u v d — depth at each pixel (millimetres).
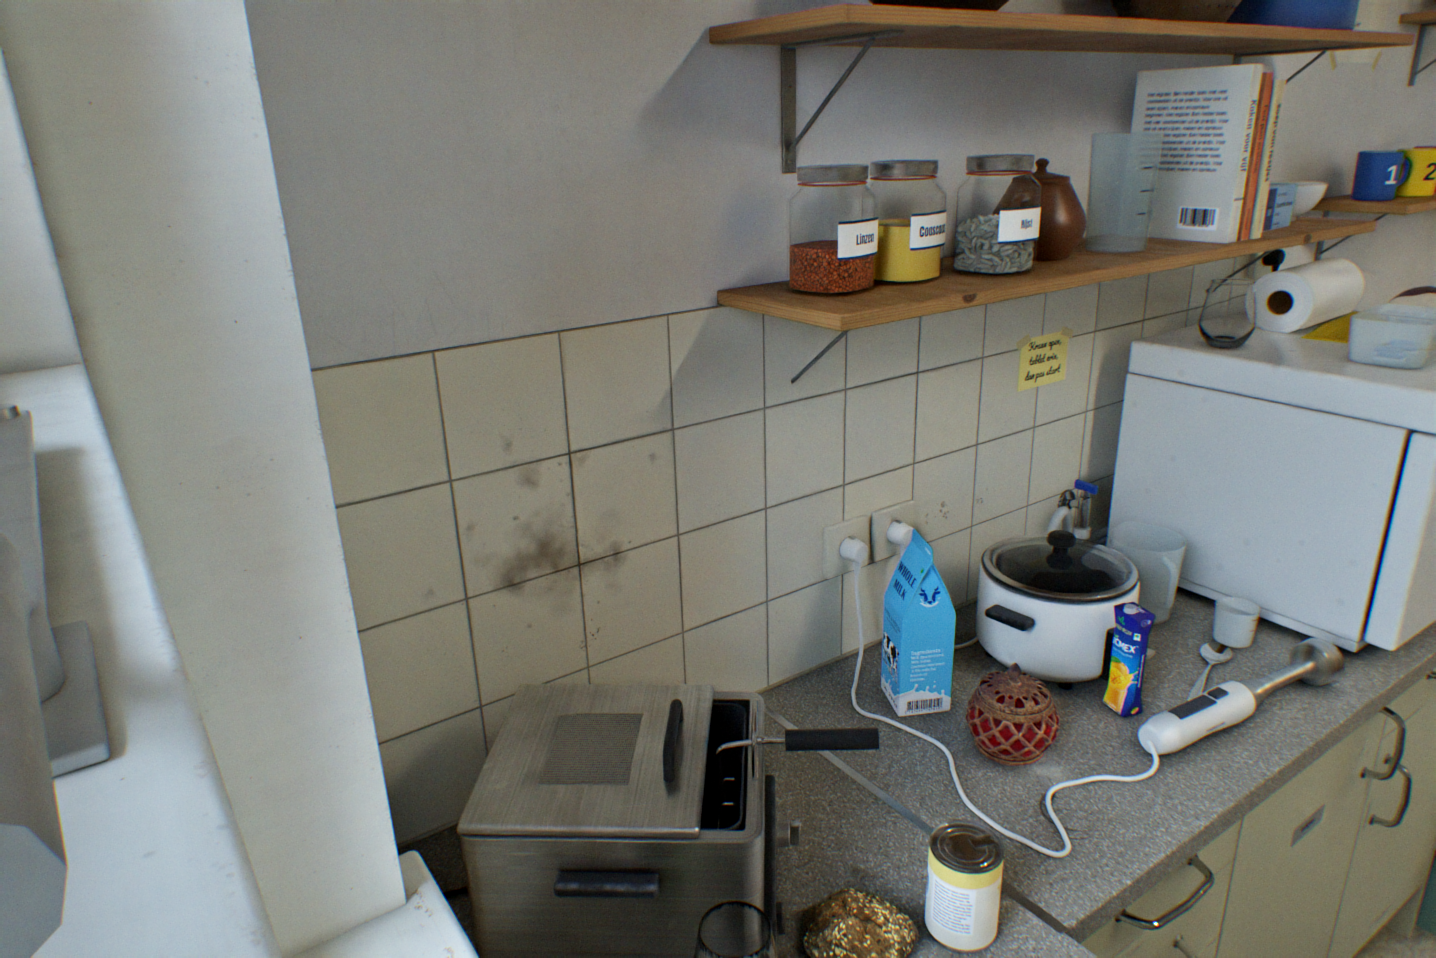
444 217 1012
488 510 1124
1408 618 1451
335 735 696
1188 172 1536
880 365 1433
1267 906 1498
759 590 1413
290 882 706
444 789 1192
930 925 1018
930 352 1488
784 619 1459
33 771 95
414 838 1181
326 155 931
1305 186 1707
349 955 723
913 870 1112
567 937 932
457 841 1180
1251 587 1612
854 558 1452
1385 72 2099
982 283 1222
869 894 1039
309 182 929
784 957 1002
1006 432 1652
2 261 470
